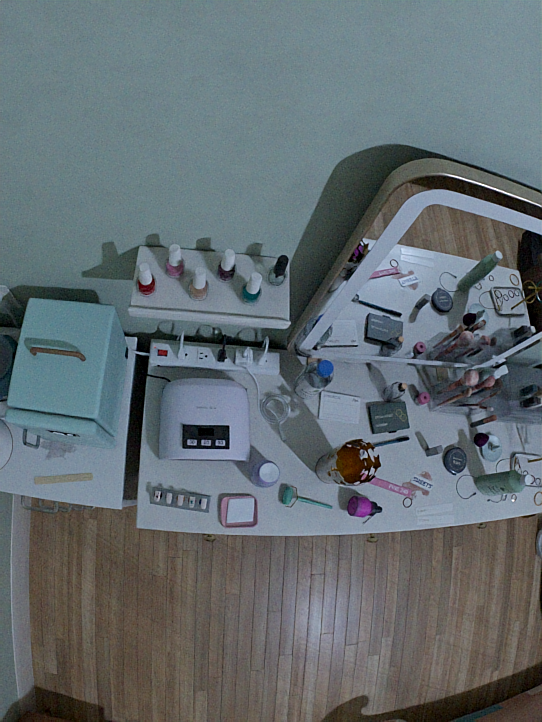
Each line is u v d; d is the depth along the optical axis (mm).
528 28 268
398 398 1127
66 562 1531
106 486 964
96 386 772
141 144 497
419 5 283
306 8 308
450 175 428
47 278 841
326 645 1549
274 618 1569
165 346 1056
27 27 308
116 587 1530
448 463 1071
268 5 308
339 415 1085
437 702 1474
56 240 707
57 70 371
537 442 1146
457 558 1730
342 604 1617
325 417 1078
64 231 681
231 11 316
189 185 577
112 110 439
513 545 1776
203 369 1072
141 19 321
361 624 1593
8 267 793
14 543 1379
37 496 930
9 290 887
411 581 1677
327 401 1092
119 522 1619
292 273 803
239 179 563
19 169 524
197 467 1008
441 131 439
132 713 1340
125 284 866
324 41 345
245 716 1398
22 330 784
